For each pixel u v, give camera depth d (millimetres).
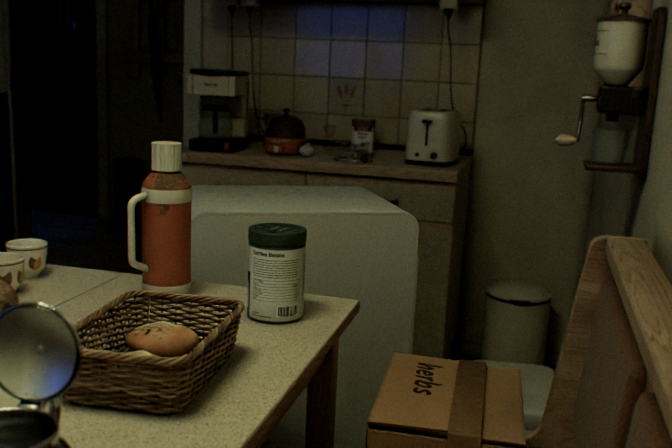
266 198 1898
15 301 1371
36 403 775
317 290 1796
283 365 1197
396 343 1868
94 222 5831
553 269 3257
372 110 3316
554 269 3256
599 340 1370
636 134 1947
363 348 1852
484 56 3166
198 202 1816
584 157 3142
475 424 1231
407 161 2843
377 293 1830
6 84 3843
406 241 1818
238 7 3378
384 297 1836
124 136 5765
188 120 3527
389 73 3269
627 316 1123
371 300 1830
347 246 1789
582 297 1555
